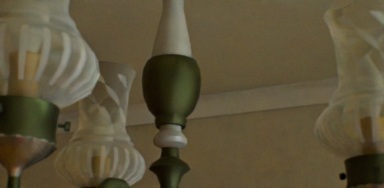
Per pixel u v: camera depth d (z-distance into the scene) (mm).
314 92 3134
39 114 392
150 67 550
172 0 580
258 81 3112
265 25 2516
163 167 527
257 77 3060
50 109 400
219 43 2687
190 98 546
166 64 544
